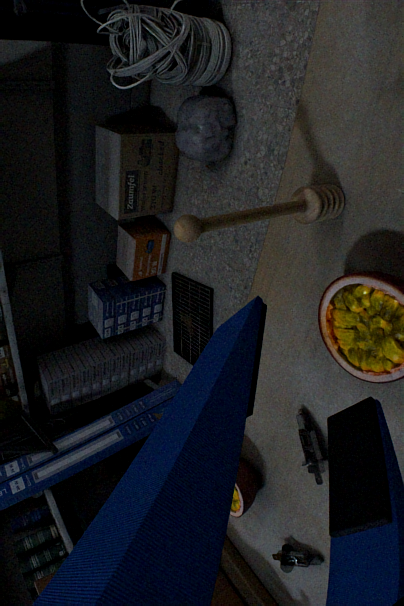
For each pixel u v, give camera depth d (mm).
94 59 1408
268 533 314
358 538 60
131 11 920
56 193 1623
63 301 1956
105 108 1541
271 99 1054
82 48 1361
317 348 227
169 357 2017
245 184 1233
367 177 175
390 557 52
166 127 1559
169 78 1153
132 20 917
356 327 169
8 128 1376
